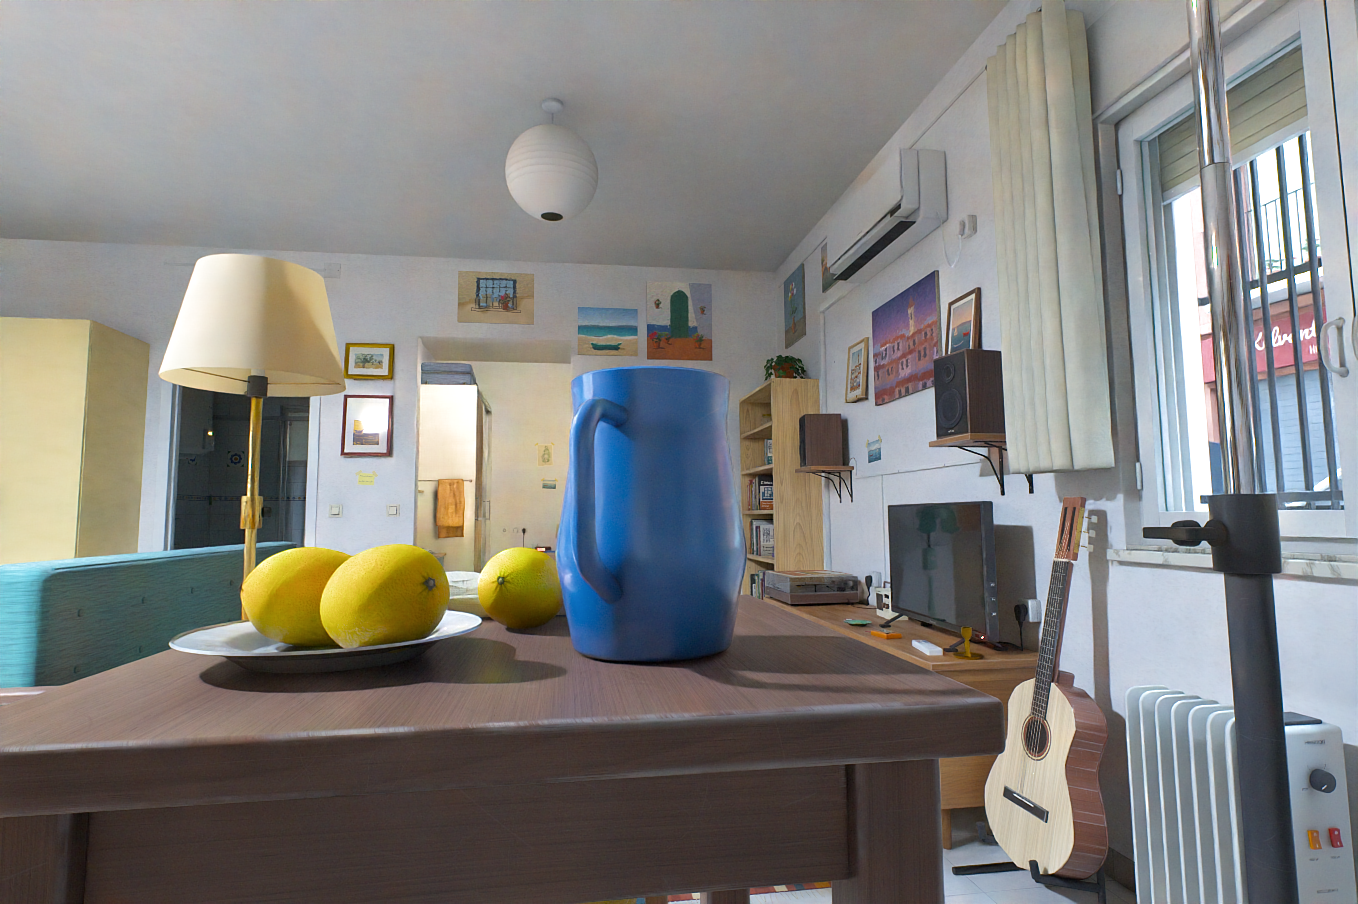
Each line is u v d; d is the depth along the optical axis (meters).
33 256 4.493
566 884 0.306
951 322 2.798
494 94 2.998
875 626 2.854
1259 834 0.448
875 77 2.903
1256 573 0.454
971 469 2.693
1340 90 1.437
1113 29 1.977
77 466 3.899
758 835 0.320
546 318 4.941
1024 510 2.382
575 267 5.004
